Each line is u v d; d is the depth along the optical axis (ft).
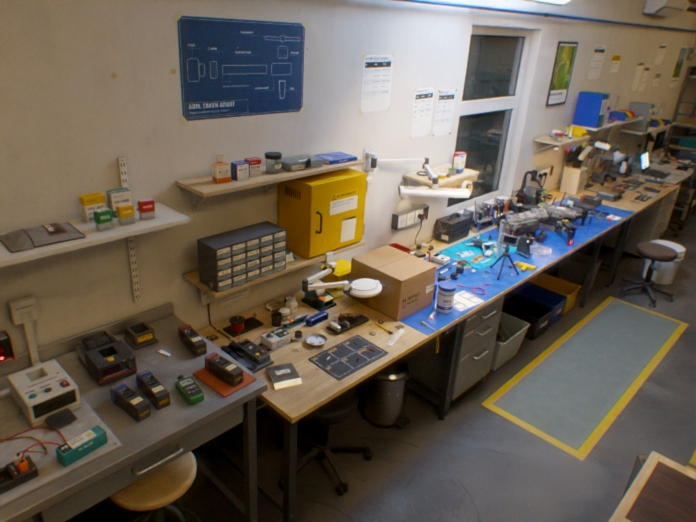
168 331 7.665
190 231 7.912
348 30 8.882
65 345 7.011
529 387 11.776
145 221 6.603
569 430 10.570
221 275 7.677
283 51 8.077
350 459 9.568
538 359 12.814
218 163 7.483
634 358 13.072
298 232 8.765
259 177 7.842
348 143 9.752
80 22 5.988
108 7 6.145
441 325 9.126
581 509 8.840
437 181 9.562
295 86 8.454
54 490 5.057
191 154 7.517
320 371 7.758
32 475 5.103
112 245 7.104
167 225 6.610
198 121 7.432
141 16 6.438
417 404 11.056
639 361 12.961
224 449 8.827
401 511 8.608
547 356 12.942
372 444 9.938
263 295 9.428
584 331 14.130
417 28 10.107
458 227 12.600
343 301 9.728
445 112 11.639
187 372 6.820
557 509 8.813
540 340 13.615
